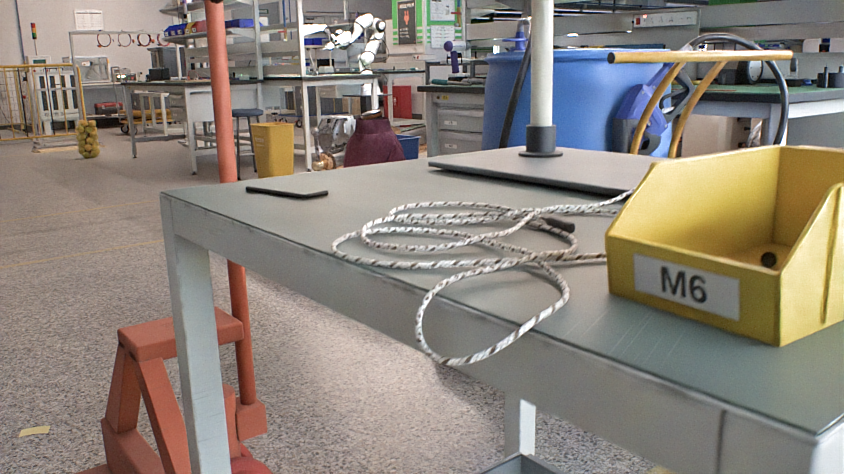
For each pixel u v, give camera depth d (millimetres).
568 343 359
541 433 1755
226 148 1254
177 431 1149
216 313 1330
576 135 1769
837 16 2673
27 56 9976
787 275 334
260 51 6318
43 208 4827
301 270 573
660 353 341
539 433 1756
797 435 269
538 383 378
